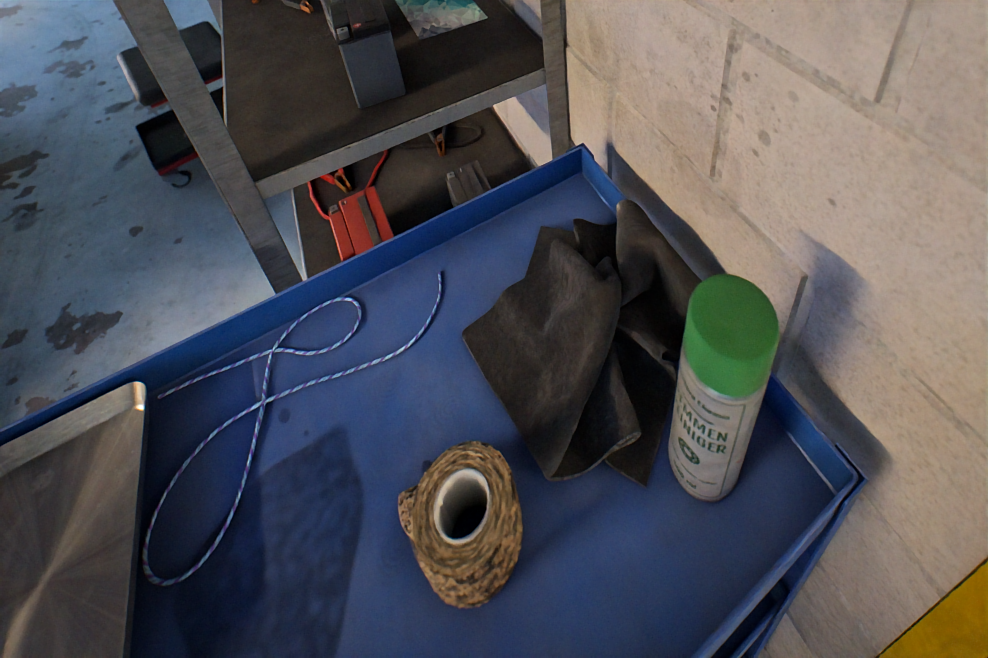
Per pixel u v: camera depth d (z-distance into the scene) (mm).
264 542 450
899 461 457
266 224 674
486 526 399
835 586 610
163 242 1623
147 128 1924
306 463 495
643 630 402
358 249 890
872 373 454
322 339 591
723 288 387
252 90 798
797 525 449
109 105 2184
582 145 768
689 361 385
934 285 376
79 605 412
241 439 513
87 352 1353
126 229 1667
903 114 358
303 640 403
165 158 1755
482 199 695
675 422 447
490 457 436
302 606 417
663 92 615
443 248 683
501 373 551
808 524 450
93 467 486
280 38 918
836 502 424
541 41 910
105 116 2127
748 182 527
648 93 646
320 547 446
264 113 753
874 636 566
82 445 501
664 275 612
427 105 757
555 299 597
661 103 626
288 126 729
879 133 378
